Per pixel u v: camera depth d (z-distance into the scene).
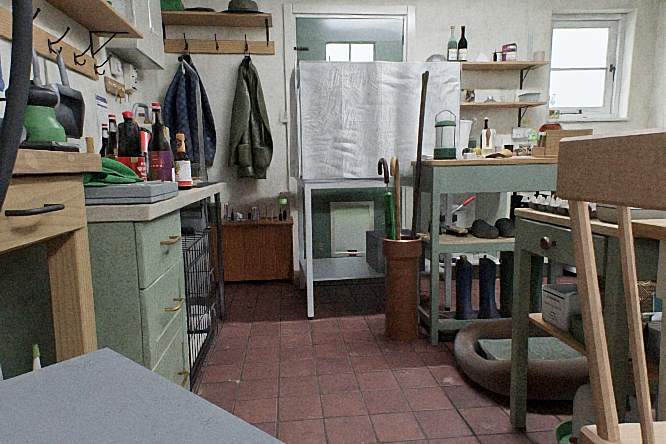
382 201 3.710
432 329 2.136
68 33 2.020
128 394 0.313
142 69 2.953
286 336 2.287
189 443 0.256
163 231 1.277
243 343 2.209
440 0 3.551
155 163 1.356
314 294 3.012
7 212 0.700
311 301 2.504
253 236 3.234
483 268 2.396
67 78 1.836
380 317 2.543
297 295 2.998
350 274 2.610
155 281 1.194
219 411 0.288
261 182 3.585
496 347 1.879
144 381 0.331
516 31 3.645
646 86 3.819
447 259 2.594
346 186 2.451
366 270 2.701
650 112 3.838
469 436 1.444
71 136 1.898
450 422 1.518
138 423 0.277
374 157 2.419
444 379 1.813
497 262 3.287
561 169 0.665
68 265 0.951
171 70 3.408
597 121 3.823
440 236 2.245
